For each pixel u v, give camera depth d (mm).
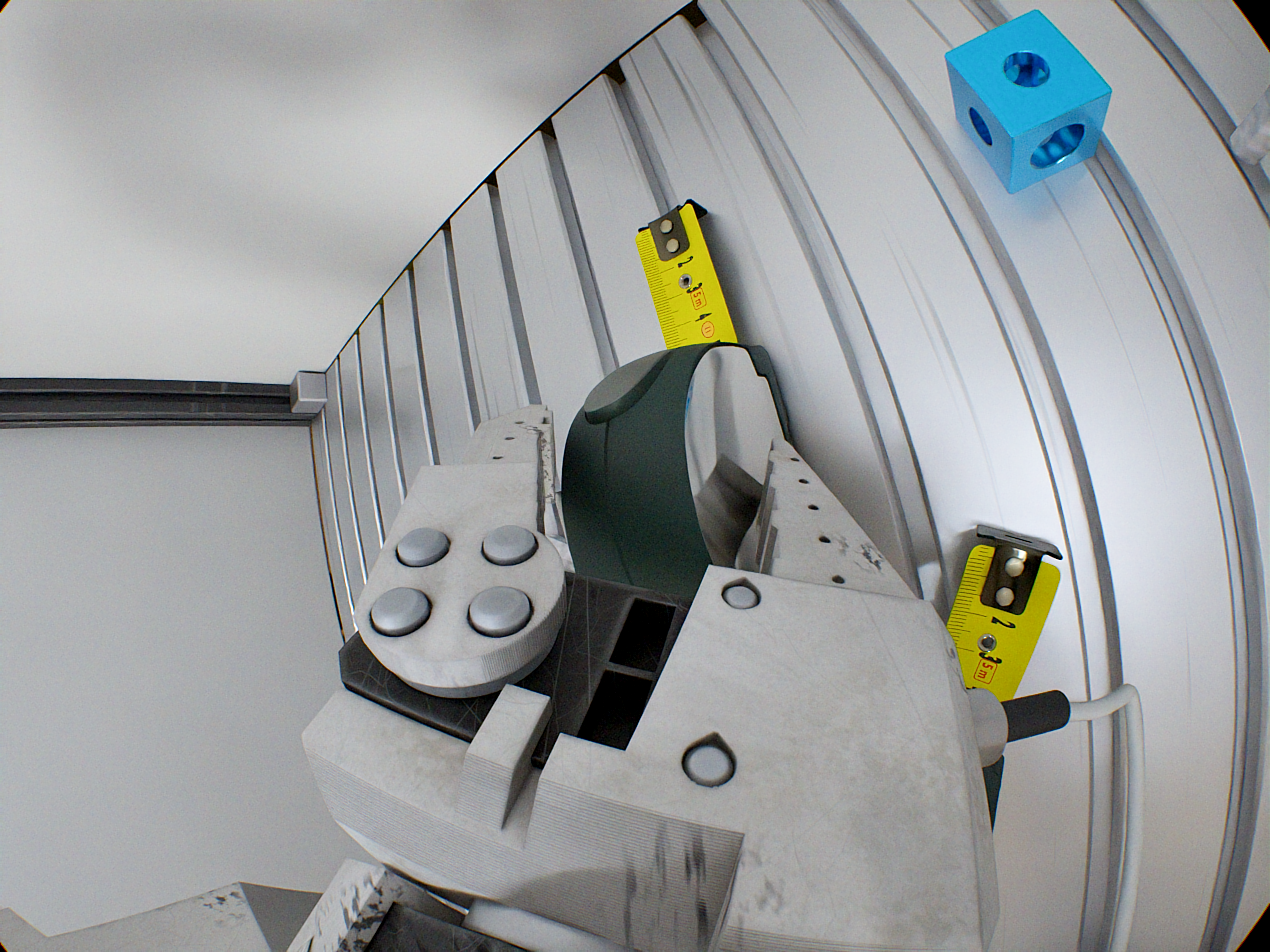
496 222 239
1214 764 65
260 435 385
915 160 115
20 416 207
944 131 108
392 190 226
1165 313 84
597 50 174
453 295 263
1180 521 78
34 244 135
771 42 138
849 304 144
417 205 244
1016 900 96
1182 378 77
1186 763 70
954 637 107
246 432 375
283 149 172
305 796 322
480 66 168
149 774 236
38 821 156
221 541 337
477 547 54
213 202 181
